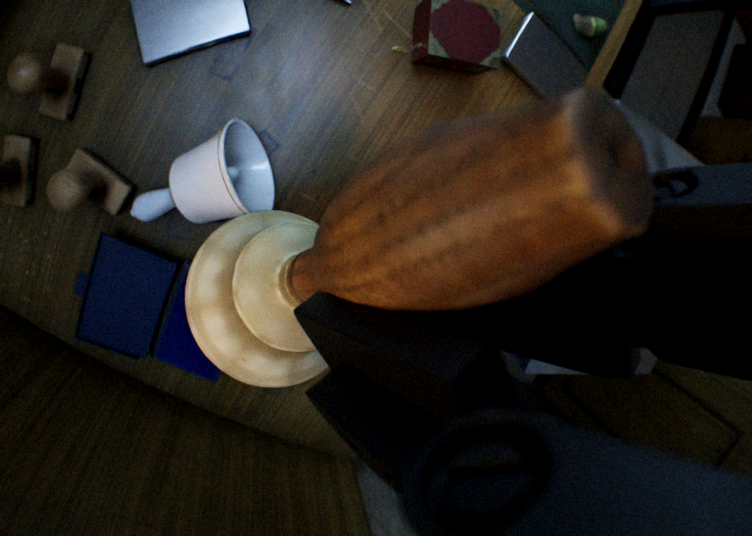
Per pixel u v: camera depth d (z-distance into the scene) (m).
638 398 1.017
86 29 0.228
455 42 0.261
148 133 0.271
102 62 0.241
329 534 0.296
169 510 0.229
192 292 0.147
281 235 0.118
